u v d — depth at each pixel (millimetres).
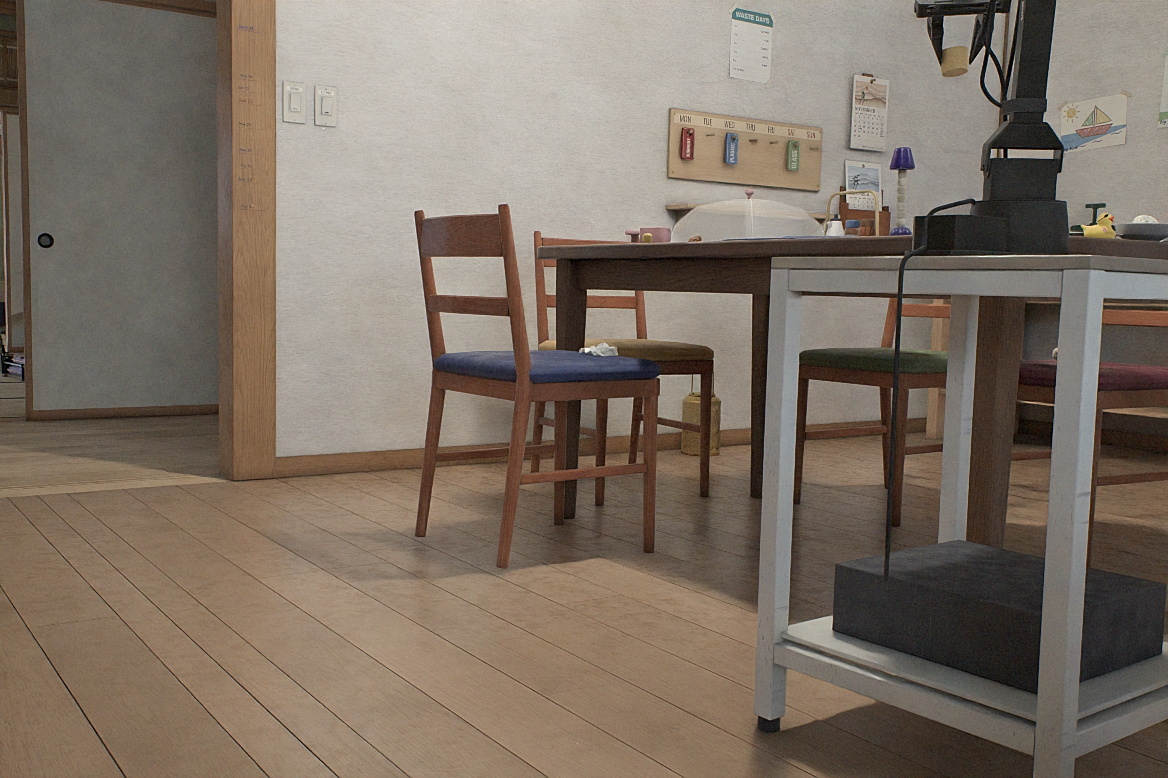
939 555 1777
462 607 2334
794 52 4872
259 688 1847
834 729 1736
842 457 4603
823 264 1598
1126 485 4095
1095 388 1334
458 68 4029
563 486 3145
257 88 3643
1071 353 1326
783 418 1669
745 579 2618
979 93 5534
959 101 5462
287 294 3765
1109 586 1615
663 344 3550
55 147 5053
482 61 4077
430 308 2842
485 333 4179
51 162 5050
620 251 2868
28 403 5082
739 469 4224
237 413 3698
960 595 1546
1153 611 1624
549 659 2023
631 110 4443
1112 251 2083
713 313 4756
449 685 1881
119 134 5190
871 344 5284
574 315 3180
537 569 2660
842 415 5221
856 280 1557
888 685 1541
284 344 3774
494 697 1831
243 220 3655
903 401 3223
